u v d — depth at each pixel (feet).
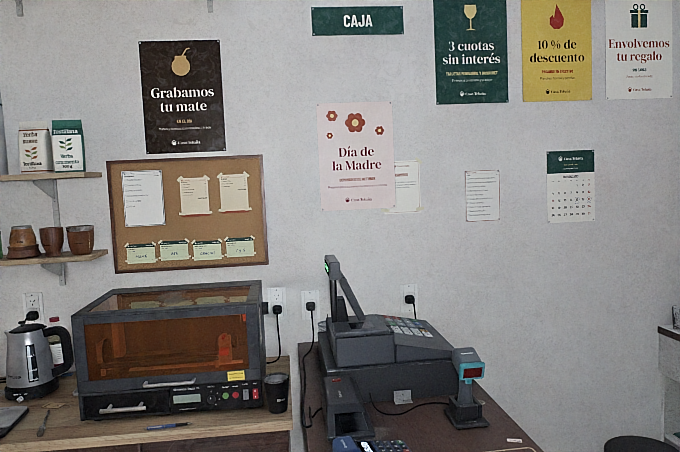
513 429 4.491
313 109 6.963
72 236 6.240
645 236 7.595
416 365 5.170
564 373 7.631
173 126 6.782
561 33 7.217
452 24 7.052
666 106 7.473
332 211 7.095
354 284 7.204
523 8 7.134
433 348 5.259
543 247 7.446
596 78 7.333
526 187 7.350
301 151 6.989
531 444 4.230
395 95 7.060
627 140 7.452
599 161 7.432
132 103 6.720
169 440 5.129
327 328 6.105
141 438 5.099
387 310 7.281
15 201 6.664
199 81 6.771
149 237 6.841
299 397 7.249
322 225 7.096
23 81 6.562
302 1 6.839
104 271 6.847
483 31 7.102
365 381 5.129
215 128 6.839
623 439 7.494
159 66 6.706
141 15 6.647
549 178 7.361
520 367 7.552
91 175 6.333
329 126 6.989
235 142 6.892
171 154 6.819
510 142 7.276
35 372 6.023
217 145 6.858
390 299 7.273
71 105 6.644
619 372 7.722
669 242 7.643
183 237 6.886
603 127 7.399
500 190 7.315
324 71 6.939
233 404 5.443
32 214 6.698
